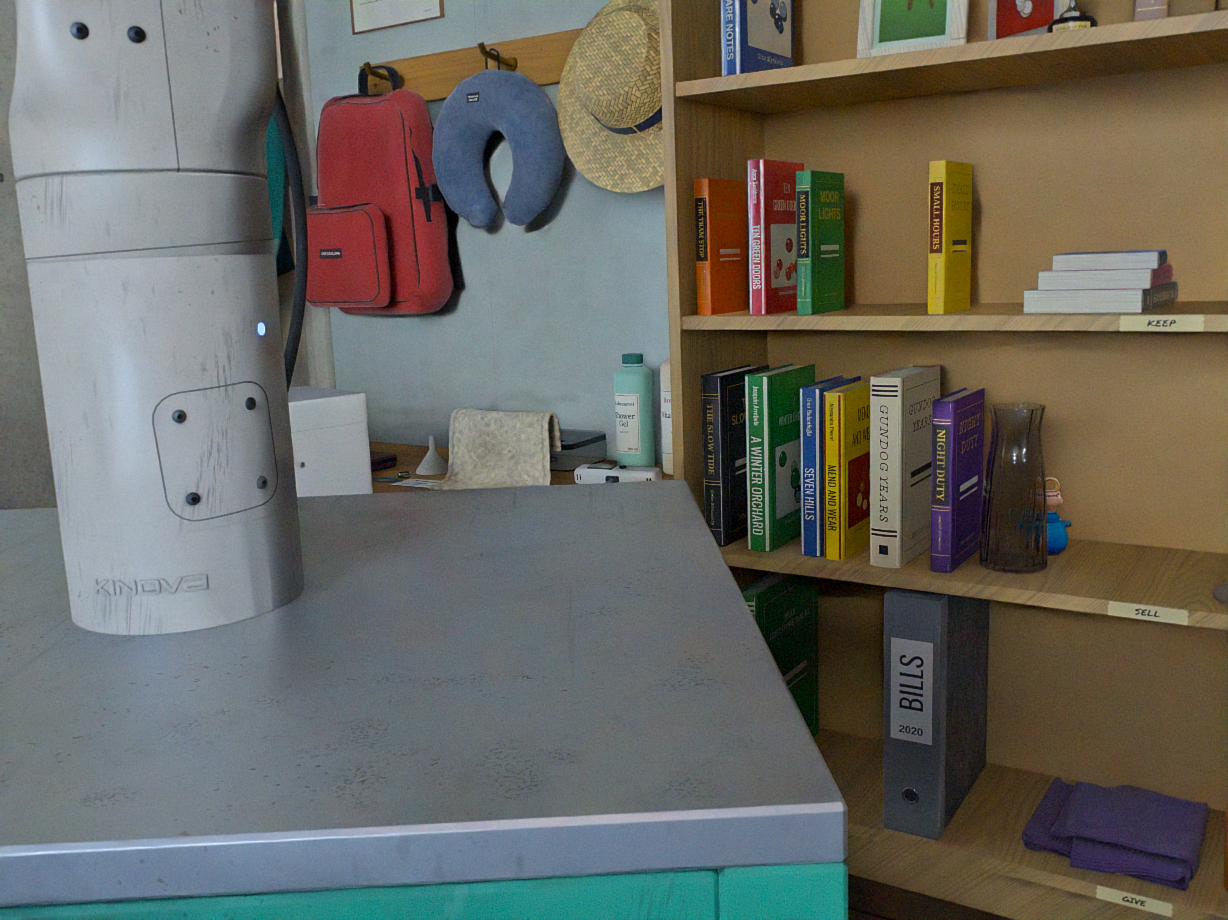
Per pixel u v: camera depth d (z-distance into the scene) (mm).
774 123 1671
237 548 439
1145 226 1427
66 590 496
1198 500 1448
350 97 2007
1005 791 1570
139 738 335
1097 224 1457
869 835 1490
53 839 277
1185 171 1393
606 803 284
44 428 1876
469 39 1987
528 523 586
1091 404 1498
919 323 1338
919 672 1419
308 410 1355
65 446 426
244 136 429
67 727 345
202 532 430
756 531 1533
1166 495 1467
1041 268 1503
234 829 278
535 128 1809
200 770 312
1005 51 1235
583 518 593
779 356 1730
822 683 1786
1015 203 1507
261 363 443
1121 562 1418
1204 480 1440
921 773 1442
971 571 1405
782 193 1490
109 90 394
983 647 1590
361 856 277
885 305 1578
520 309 2027
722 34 1437
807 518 1494
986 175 1521
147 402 416
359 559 528
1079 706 1574
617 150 1750
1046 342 1515
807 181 1403
